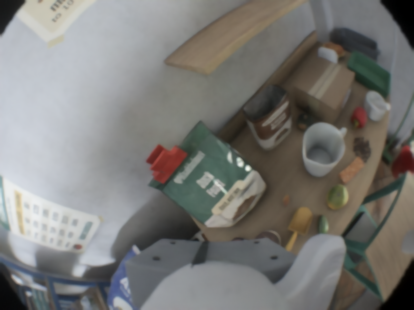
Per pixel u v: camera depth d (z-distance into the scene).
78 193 0.404
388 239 0.145
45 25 0.093
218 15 0.335
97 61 0.257
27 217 0.261
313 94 0.420
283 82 0.648
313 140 0.424
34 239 0.302
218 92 0.518
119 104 0.357
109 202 0.509
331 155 0.402
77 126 0.311
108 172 0.445
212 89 0.497
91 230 0.518
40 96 0.195
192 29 0.334
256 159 0.584
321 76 0.420
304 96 0.466
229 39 0.234
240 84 0.549
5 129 0.129
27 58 0.108
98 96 0.310
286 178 0.492
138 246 0.808
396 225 0.136
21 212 0.233
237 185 0.374
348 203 0.325
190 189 0.373
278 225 0.441
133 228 0.678
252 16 0.247
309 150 0.468
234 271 0.057
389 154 0.584
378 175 0.688
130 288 0.072
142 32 0.275
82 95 0.280
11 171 0.180
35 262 0.317
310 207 0.405
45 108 0.221
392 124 0.504
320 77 0.421
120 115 0.376
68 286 0.484
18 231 0.218
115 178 0.473
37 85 0.174
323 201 0.386
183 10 0.283
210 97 0.512
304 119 0.484
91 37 0.209
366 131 0.347
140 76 0.347
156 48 0.323
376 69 0.299
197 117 0.532
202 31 0.329
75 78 0.244
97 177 0.427
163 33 0.305
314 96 0.415
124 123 0.396
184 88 0.441
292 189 0.465
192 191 0.372
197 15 0.310
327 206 0.371
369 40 0.289
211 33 0.291
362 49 0.349
